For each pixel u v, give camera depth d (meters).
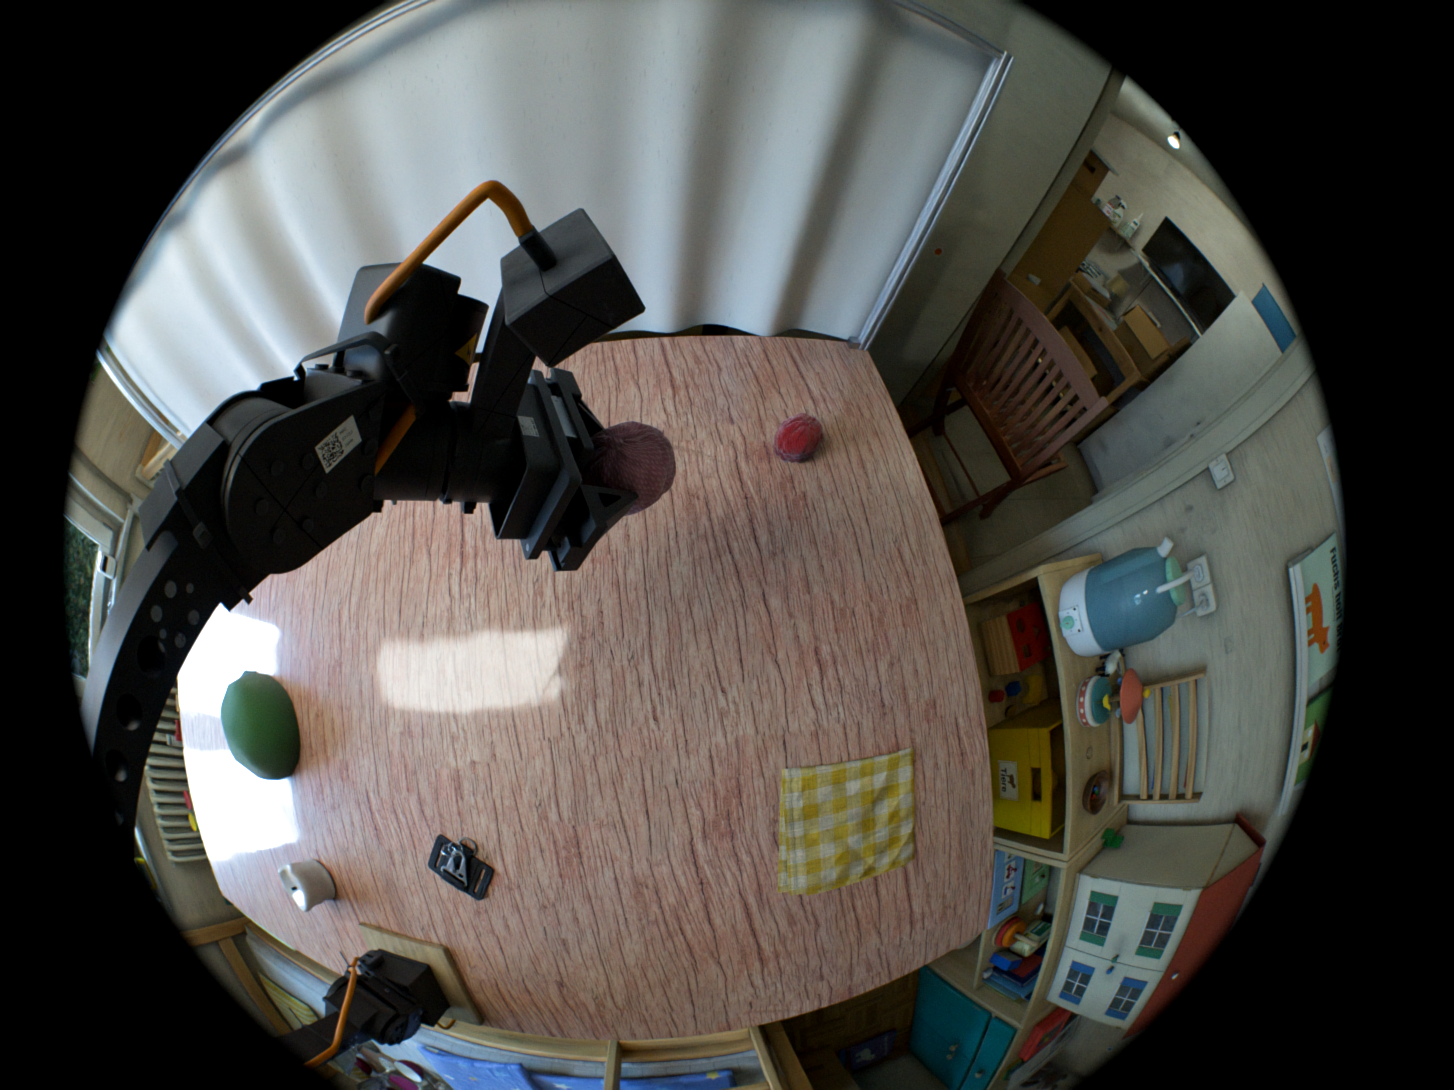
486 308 0.156
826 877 0.366
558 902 0.331
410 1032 0.122
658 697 0.425
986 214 0.627
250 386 0.357
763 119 0.268
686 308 0.561
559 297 0.116
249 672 0.333
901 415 1.583
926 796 0.410
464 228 0.335
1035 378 0.736
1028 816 0.619
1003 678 0.876
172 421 0.239
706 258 0.481
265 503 0.074
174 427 0.417
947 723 0.443
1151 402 1.105
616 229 0.407
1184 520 0.422
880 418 0.586
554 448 0.201
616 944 0.319
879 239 0.435
